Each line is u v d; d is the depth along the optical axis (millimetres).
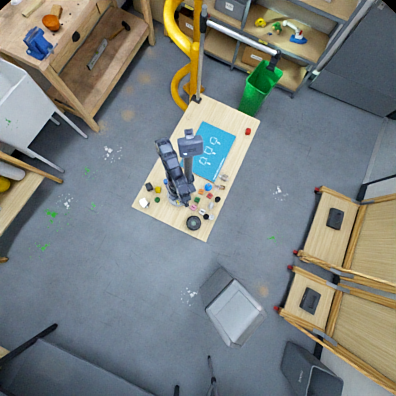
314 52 2047
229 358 1869
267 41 2055
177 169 700
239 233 2117
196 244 2063
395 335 1352
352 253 1925
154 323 1885
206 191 1356
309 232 2022
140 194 1321
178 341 1868
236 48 2255
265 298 1999
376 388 1369
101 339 1831
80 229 2015
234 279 1417
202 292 1761
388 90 2229
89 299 1891
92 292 1904
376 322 1492
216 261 2041
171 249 2036
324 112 2505
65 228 2008
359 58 2076
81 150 2188
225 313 1256
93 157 2180
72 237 1994
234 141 1449
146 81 2424
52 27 1365
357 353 1522
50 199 2057
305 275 1922
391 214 1760
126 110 2325
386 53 1949
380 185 2086
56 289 1890
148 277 1966
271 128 2407
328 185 2303
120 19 2277
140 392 1569
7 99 1341
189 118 1463
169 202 1323
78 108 1851
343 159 2385
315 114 2490
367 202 2033
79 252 1970
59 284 1900
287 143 2380
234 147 1439
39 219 2009
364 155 2414
